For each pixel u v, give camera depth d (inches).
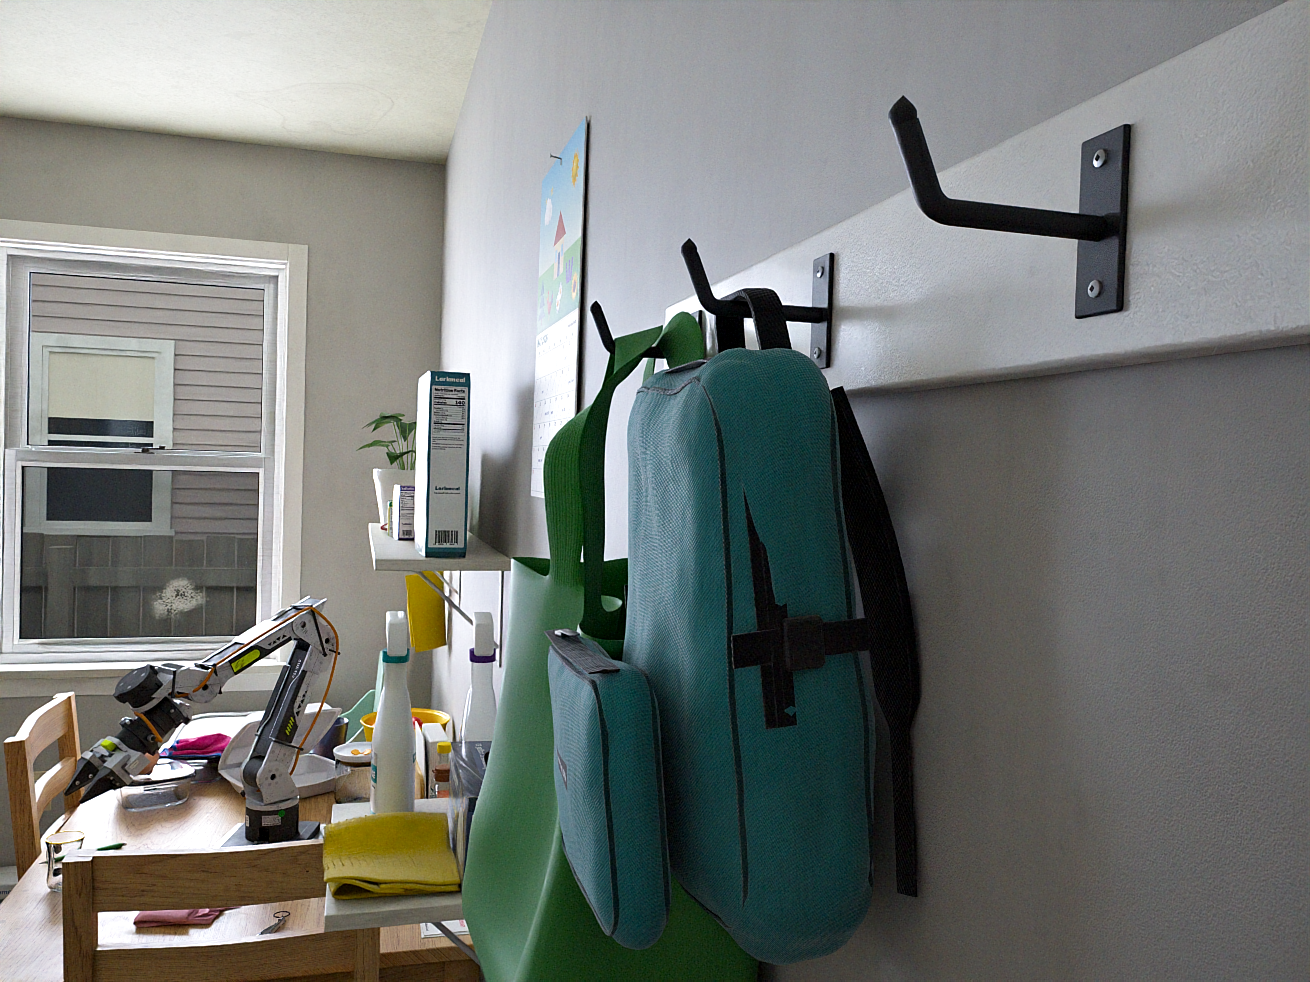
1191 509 12.03
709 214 29.06
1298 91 9.96
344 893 42.83
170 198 118.33
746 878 16.54
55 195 115.10
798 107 23.25
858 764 16.97
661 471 18.46
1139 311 11.93
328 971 59.44
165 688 67.99
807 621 16.39
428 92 102.07
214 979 55.27
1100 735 13.40
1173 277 11.44
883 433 19.13
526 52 63.35
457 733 94.76
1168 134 11.56
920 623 17.73
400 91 102.04
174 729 120.26
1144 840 12.62
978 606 16.09
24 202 114.28
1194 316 11.14
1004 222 11.99
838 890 16.50
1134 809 12.79
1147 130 11.87
